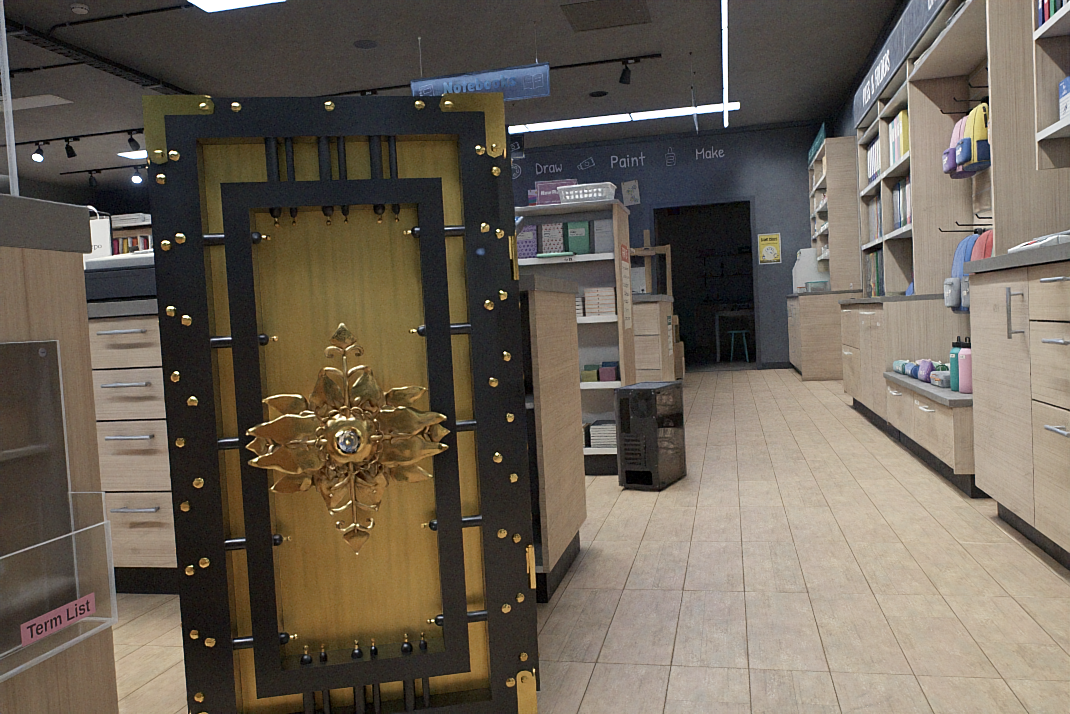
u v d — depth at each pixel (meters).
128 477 2.514
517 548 1.594
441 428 1.508
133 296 2.511
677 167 10.519
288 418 1.448
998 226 3.156
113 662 0.724
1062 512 2.207
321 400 1.458
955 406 3.221
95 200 12.385
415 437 1.487
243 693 1.548
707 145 10.423
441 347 1.516
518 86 6.337
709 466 4.203
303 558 1.558
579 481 2.749
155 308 2.443
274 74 7.234
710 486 3.729
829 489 3.539
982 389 2.864
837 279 8.446
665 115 9.487
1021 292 2.431
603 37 6.736
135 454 2.504
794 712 1.621
